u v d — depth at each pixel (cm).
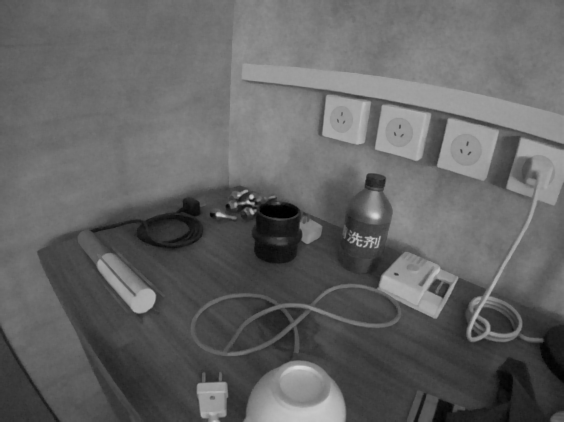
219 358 37.8
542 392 32.6
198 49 71.4
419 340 42.4
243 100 81.3
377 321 45.8
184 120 76.1
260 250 57.3
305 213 77.8
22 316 57.9
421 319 46.4
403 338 42.7
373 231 52.5
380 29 53.3
